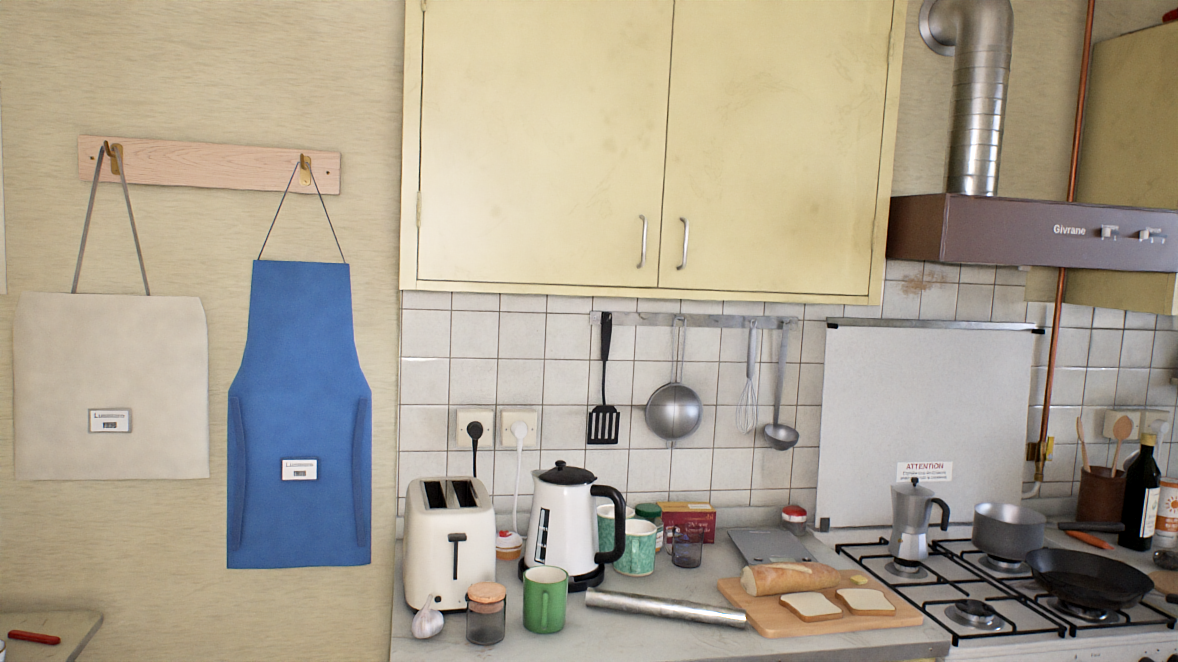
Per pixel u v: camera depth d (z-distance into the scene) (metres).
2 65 1.570
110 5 1.598
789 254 1.638
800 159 1.617
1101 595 1.617
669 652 1.391
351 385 1.726
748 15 1.557
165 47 1.629
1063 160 2.130
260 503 1.712
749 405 2.010
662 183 1.561
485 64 1.460
